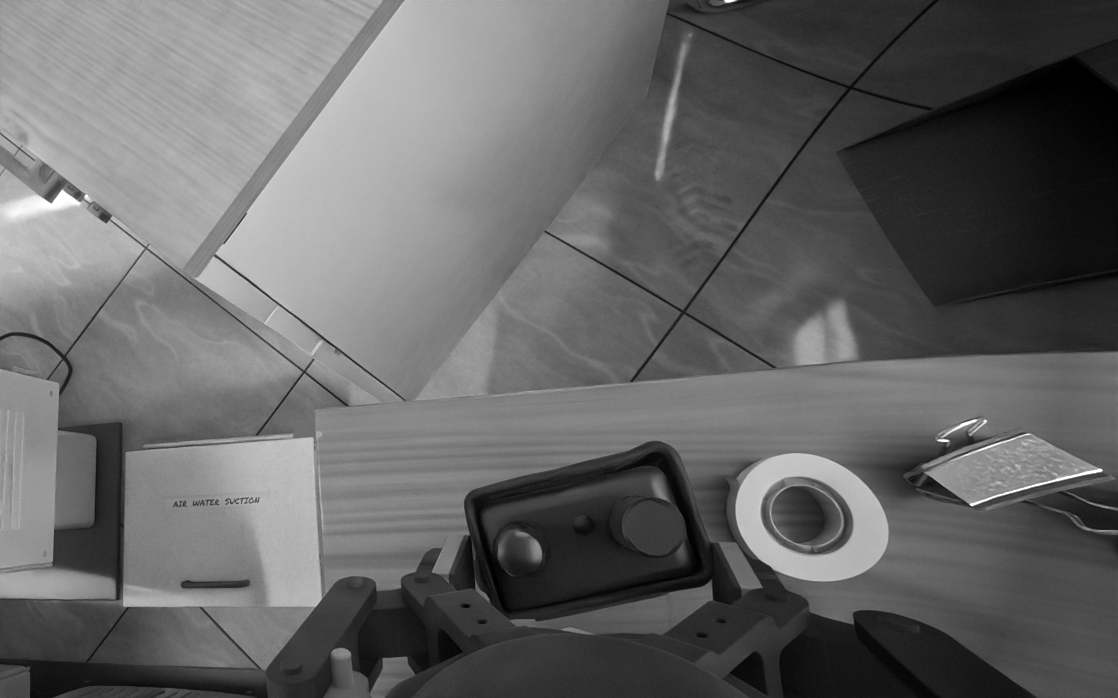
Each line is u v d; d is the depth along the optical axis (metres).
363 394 1.180
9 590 1.303
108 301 1.387
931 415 0.330
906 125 0.998
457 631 0.168
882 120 1.021
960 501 0.308
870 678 0.161
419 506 0.395
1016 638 0.311
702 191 1.079
